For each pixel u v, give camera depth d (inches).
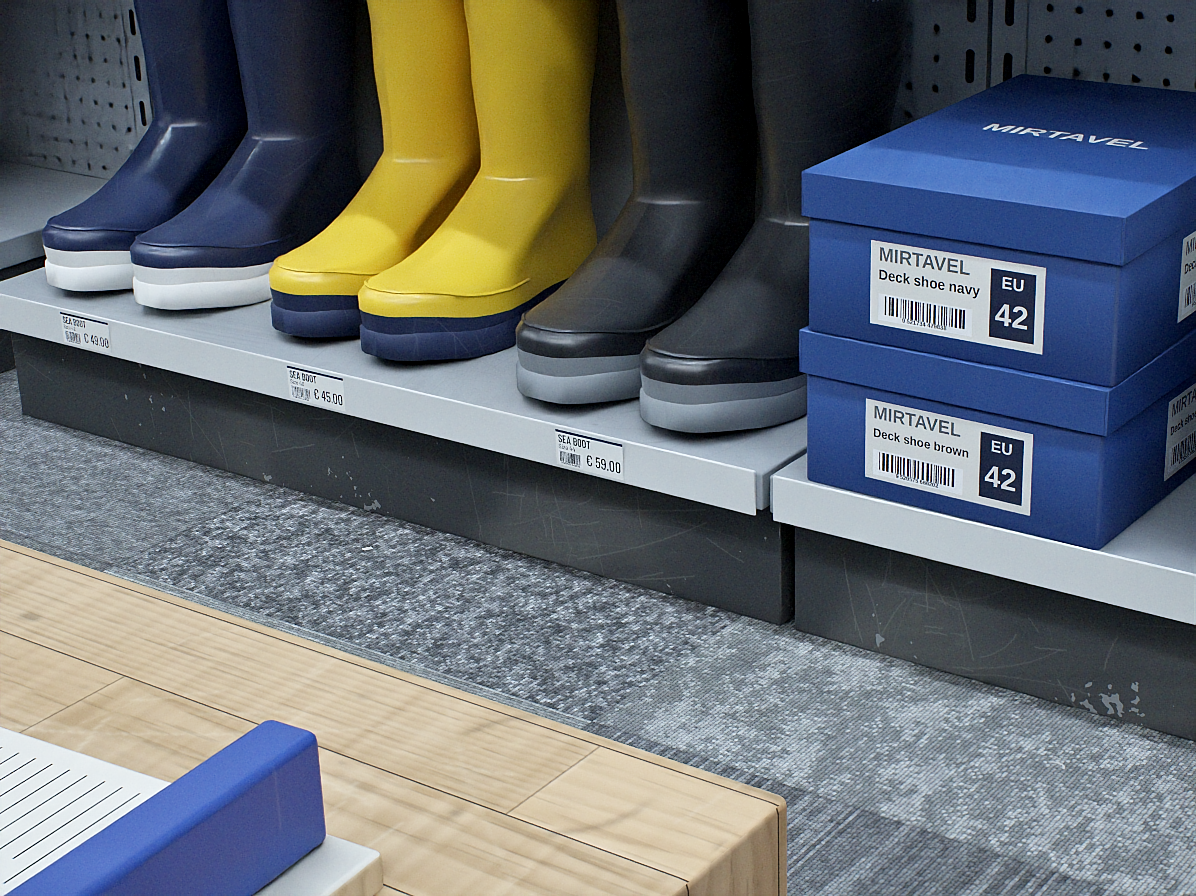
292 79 81.24
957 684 63.27
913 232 58.39
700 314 68.00
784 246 68.85
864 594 64.76
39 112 101.88
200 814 20.93
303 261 75.78
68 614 29.14
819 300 61.03
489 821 23.95
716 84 70.57
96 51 95.92
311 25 80.77
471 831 23.78
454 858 23.30
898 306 59.54
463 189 79.81
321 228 83.98
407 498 75.04
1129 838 55.47
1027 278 56.93
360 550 73.45
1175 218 57.36
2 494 79.12
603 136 80.92
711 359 65.48
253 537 74.76
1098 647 60.56
